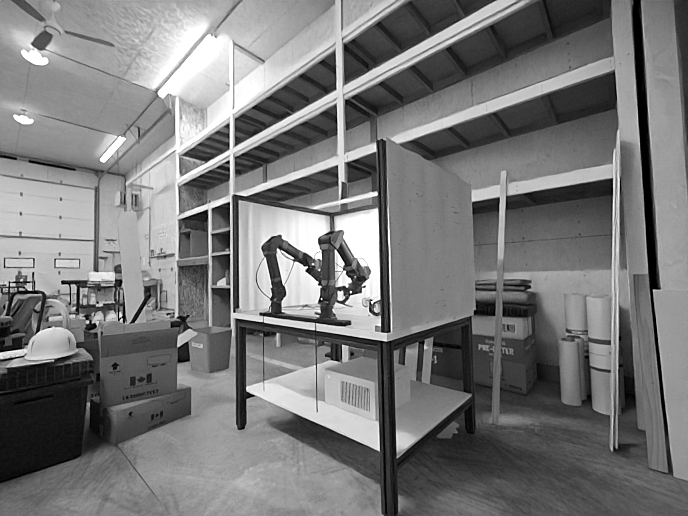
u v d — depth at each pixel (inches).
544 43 107.33
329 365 96.02
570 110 100.89
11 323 93.98
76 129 318.13
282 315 64.73
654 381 62.20
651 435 59.04
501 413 81.32
